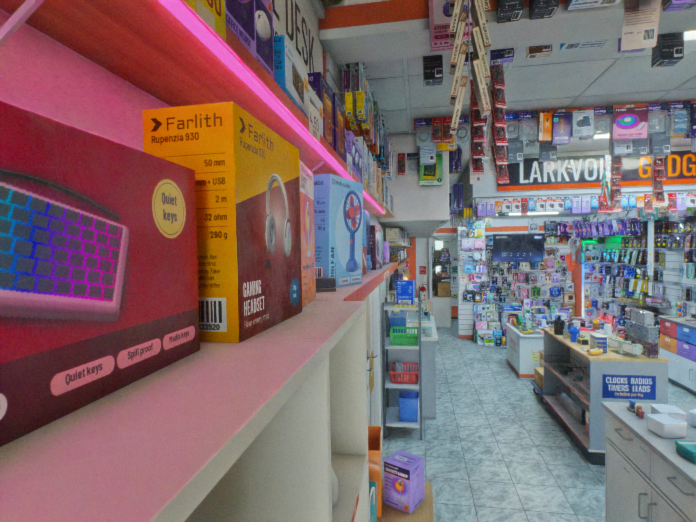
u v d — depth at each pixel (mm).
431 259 9412
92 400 249
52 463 178
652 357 3376
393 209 3811
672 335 5329
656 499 1910
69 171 234
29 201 210
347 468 667
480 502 2974
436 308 9437
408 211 3789
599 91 2812
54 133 225
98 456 184
